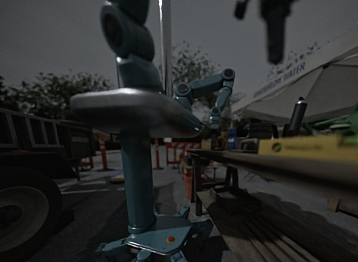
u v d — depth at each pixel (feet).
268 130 2.820
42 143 3.334
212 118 2.175
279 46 0.792
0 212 2.168
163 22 1.588
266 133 2.823
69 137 4.347
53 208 2.949
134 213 2.121
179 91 2.206
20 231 2.423
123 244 2.018
